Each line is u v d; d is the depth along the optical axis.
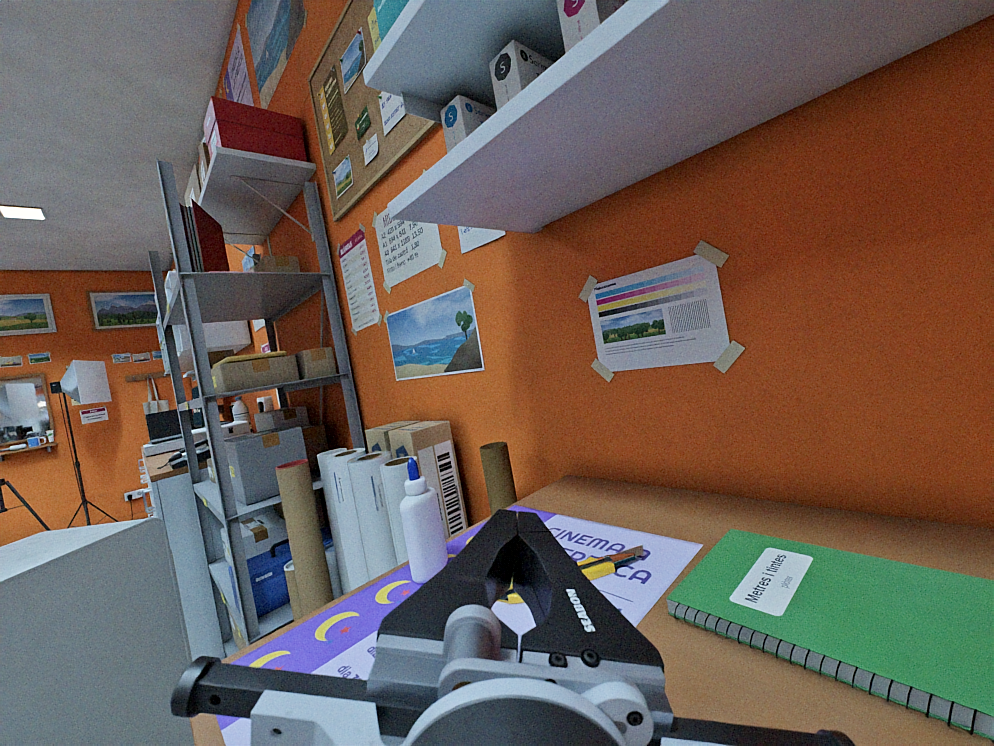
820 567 0.359
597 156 0.490
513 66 0.504
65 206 3.236
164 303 1.800
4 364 4.154
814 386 0.492
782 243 0.495
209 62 2.122
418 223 1.044
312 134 1.443
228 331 2.399
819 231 0.468
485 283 0.893
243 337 2.446
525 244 0.793
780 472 0.530
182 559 1.774
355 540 0.975
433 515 0.494
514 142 0.422
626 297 0.652
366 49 1.094
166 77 2.168
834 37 0.343
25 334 4.271
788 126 0.475
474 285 0.919
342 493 0.974
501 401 0.908
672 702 0.272
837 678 0.267
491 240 0.856
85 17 1.774
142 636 1.039
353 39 1.134
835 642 0.279
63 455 4.355
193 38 1.968
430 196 0.518
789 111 0.473
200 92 2.314
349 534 0.975
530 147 0.438
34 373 4.283
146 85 2.197
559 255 0.738
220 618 1.808
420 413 1.170
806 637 0.288
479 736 0.082
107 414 4.612
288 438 1.373
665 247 0.598
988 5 0.338
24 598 0.843
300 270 1.722
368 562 0.884
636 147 0.484
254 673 0.112
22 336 4.256
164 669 1.075
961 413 0.408
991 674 0.238
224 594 1.482
